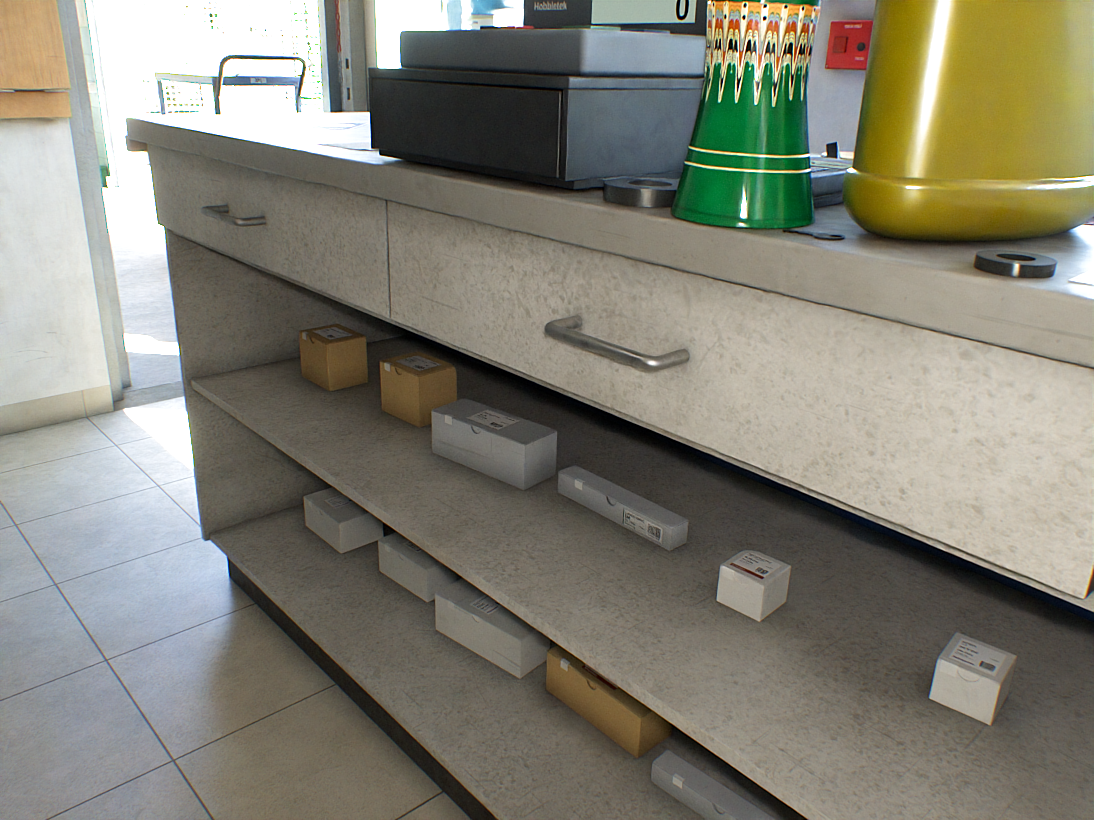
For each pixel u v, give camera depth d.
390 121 0.984
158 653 1.678
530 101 0.810
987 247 0.620
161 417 2.749
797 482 0.684
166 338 3.499
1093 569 0.537
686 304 0.728
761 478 1.378
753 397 0.698
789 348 0.663
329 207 1.133
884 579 1.130
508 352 0.920
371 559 1.787
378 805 1.353
